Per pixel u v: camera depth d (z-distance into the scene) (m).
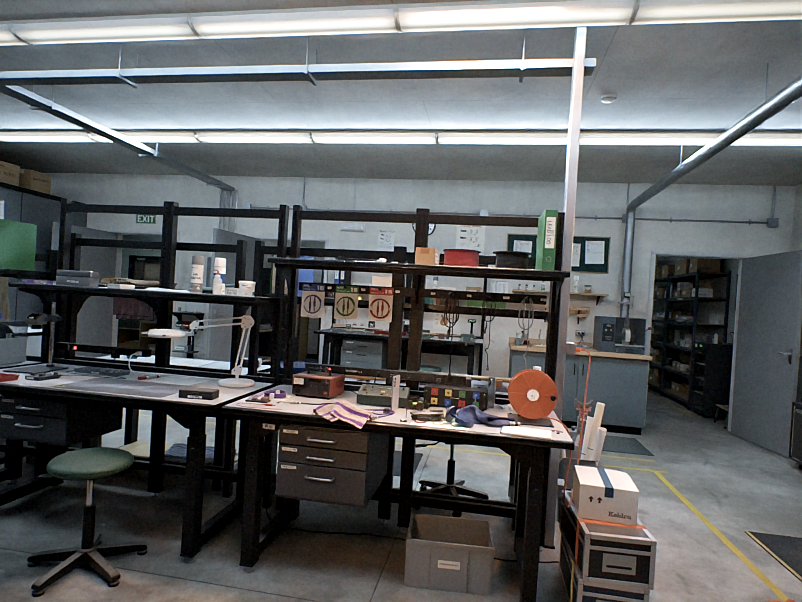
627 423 5.571
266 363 9.004
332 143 5.287
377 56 3.345
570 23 2.692
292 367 3.036
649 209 6.115
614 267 6.183
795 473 4.512
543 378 2.322
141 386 2.658
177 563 2.422
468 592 2.316
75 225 7.240
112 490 3.235
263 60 3.501
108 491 3.216
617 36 2.931
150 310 3.608
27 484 2.974
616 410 5.591
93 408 2.690
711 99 3.690
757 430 5.470
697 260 7.477
